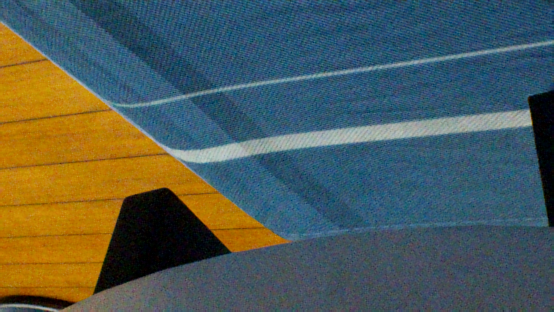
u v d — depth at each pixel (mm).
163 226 97
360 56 248
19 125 1331
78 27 262
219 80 273
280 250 64
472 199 303
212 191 1390
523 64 236
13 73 1203
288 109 279
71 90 1210
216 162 316
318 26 240
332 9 233
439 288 56
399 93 259
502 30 226
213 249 104
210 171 323
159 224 97
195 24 251
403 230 63
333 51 248
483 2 219
